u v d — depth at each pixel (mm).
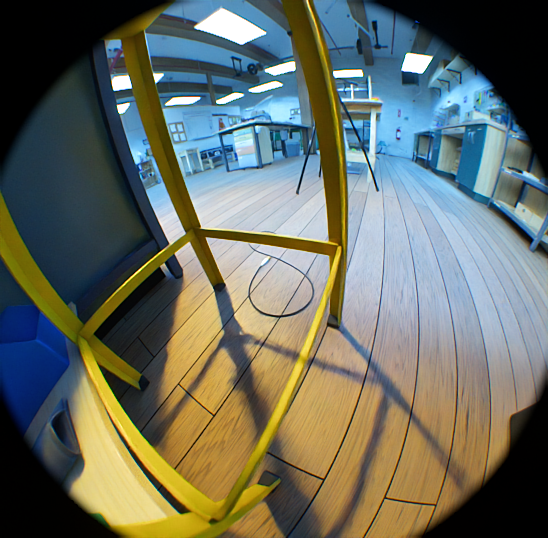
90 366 134
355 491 139
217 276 501
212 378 327
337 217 214
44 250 215
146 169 4741
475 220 701
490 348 219
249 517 126
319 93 112
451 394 200
